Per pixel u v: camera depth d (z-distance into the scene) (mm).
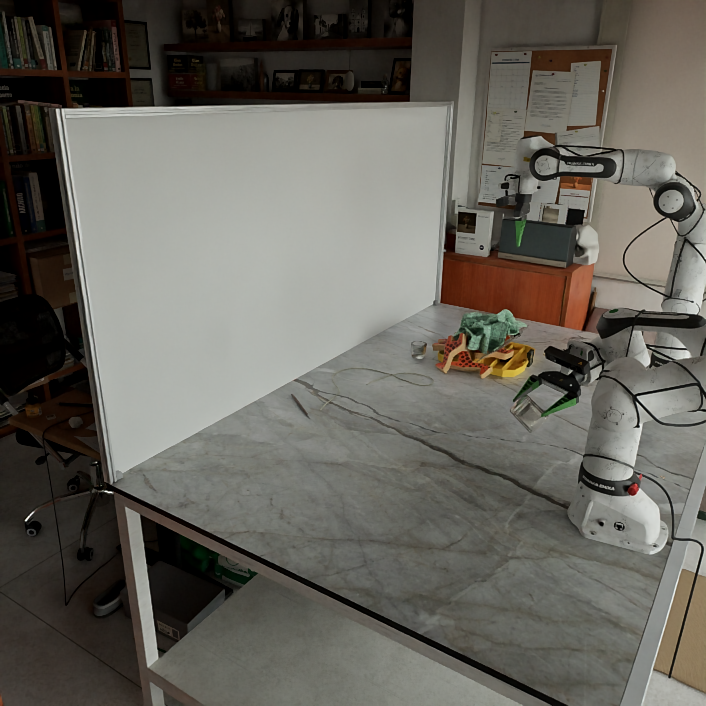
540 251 3098
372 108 2321
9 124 3276
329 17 3726
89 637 2321
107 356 1622
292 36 3883
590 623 1278
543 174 2104
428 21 3259
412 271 2898
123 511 1721
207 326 1894
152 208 1639
